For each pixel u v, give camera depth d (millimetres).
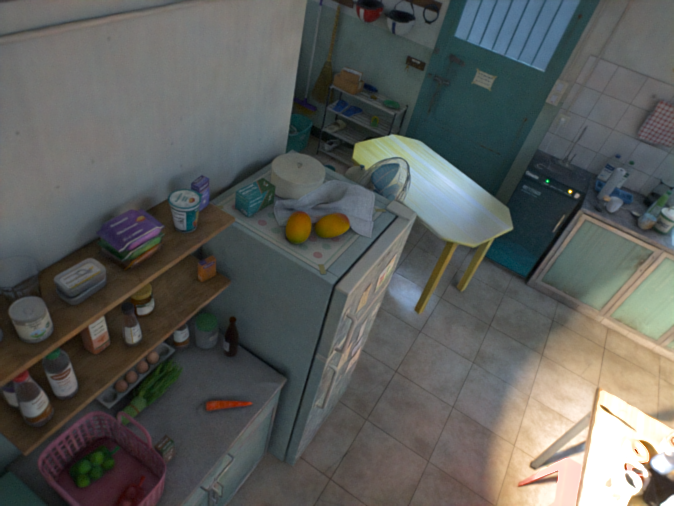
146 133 1276
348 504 2320
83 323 1106
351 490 2371
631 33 3062
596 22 3118
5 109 922
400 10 3744
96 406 1633
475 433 2742
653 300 3311
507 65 3549
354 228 1660
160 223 1279
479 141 3971
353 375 2862
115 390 1670
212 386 1772
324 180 1849
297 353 1766
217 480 1628
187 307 1562
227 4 1299
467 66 3705
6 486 1345
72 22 943
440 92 3926
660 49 3027
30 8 872
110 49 1056
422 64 3864
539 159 3430
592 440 1991
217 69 1395
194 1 1176
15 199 1036
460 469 2565
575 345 3419
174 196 1339
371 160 3280
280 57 1645
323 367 1724
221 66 1403
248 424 1695
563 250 3465
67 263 1223
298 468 2398
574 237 3371
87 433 1488
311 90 4573
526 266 3722
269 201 1655
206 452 1595
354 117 4233
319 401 2019
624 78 3201
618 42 3122
